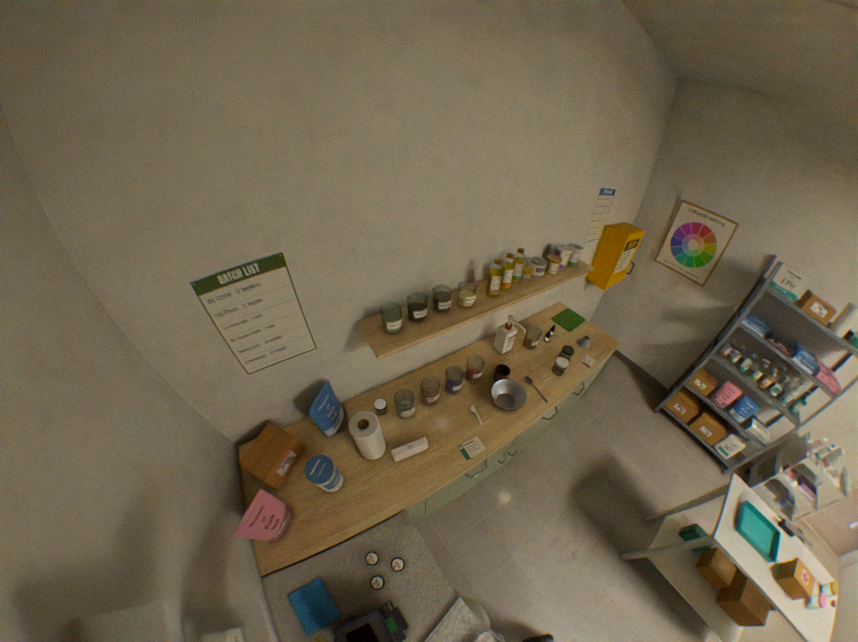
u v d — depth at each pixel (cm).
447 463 98.0
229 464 84.4
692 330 176.9
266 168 51.6
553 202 117.6
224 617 28.1
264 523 63.6
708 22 37.8
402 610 57.0
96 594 13.4
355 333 101.3
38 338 21.1
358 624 46.4
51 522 13.1
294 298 77.6
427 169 75.1
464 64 56.7
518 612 101.0
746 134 84.1
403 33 44.4
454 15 45.0
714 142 107.1
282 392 97.5
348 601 58.1
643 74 88.7
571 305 215.9
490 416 115.0
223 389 80.2
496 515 149.4
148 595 22.5
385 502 85.4
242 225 56.4
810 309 70.8
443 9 42.9
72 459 22.3
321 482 75.8
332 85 46.7
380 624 46.9
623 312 240.4
